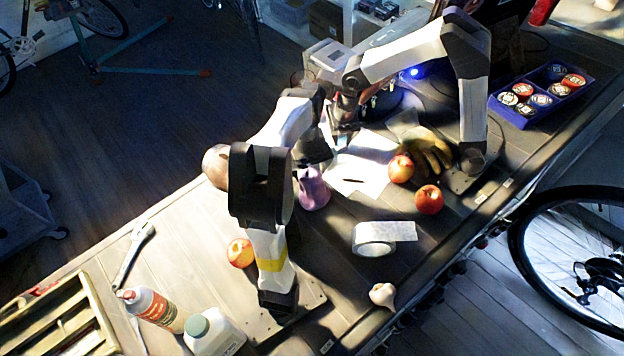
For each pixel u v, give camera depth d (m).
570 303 1.485
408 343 1.536
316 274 0.856
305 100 0.635
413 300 1.368
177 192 1.051
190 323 0.624
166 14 3.440
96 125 2.618
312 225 0.935
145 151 2.401
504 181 0.943
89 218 2.133
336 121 0.944
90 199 2.218
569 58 1.175
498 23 1.076
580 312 1.457
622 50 1.169
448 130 1.061
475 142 0.839
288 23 2.909
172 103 2.657
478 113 0.777
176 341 0.805
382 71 0.760
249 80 2.704
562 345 1.462
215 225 0.970
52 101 2.855
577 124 1.016
